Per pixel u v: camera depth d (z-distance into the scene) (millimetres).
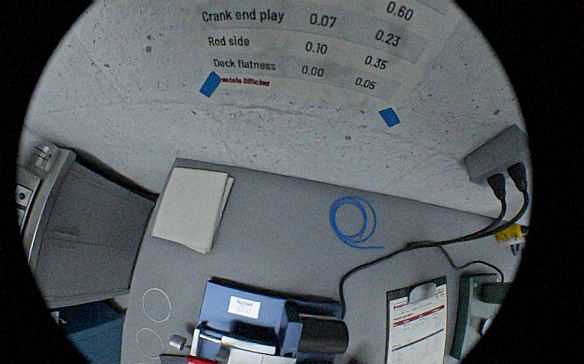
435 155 221
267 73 168
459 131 160
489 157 144
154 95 222
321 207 383
